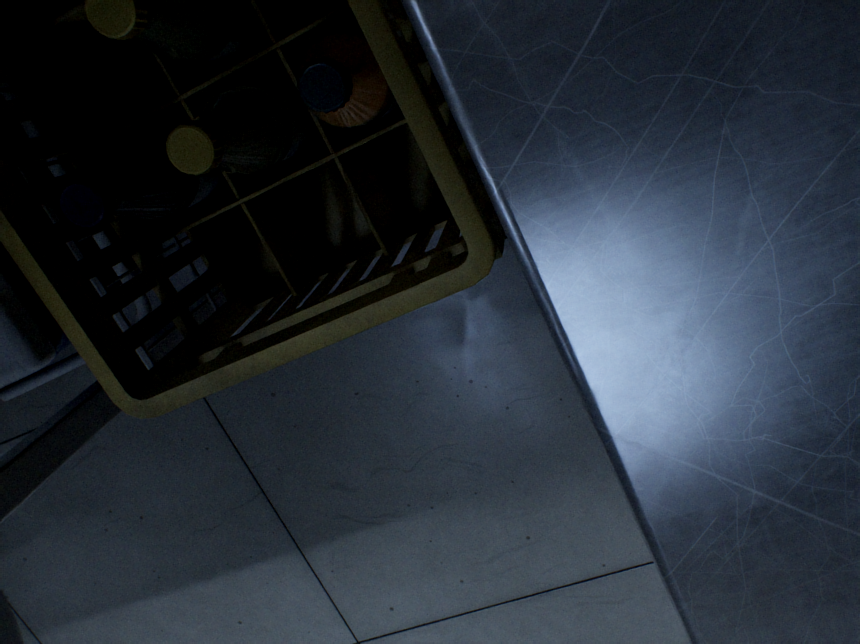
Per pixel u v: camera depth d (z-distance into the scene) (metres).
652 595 1.190
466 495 1.160
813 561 0.141
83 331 0.513
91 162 0.601
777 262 0.121
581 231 0.123
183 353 0.594
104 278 0.792
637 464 0.138
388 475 1.162
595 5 0.110
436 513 1.179
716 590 0.146
